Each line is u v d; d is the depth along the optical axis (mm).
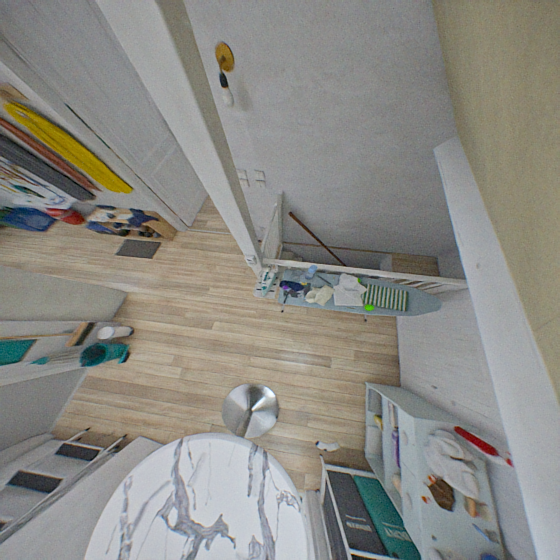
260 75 818
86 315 1752
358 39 681
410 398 1369
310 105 904
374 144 1049
